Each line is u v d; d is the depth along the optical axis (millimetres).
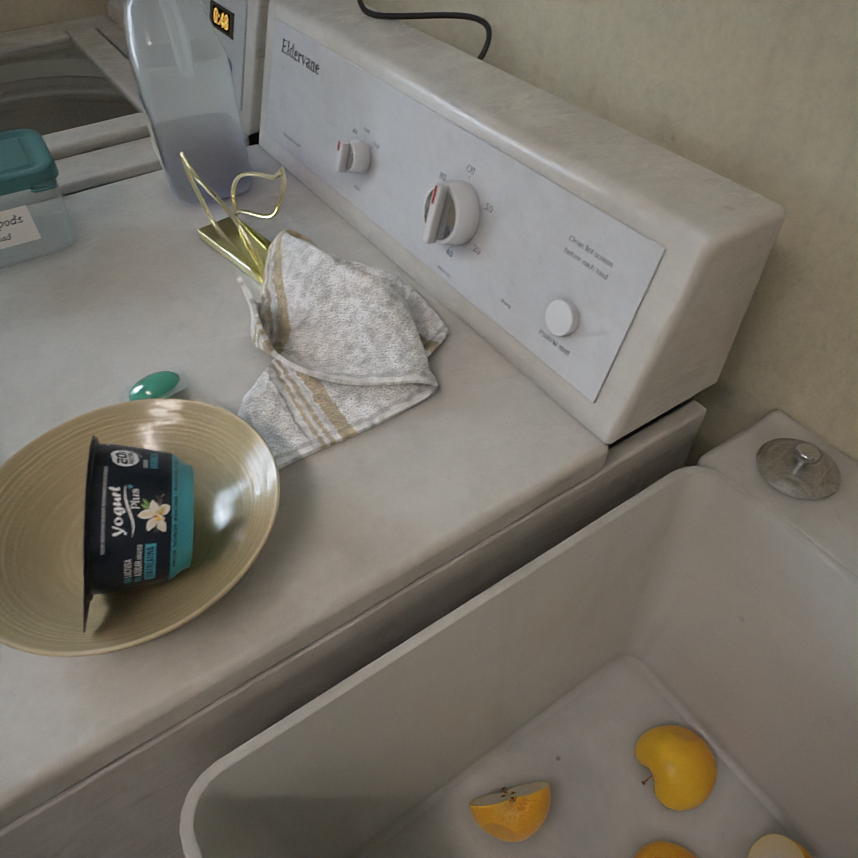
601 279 520
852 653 537
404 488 522
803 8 489
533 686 682
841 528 547
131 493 401
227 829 457
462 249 641
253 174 701
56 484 497
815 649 567
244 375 611
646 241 482
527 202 564
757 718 659
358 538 490
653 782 703
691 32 568
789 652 592
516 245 584
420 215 681
